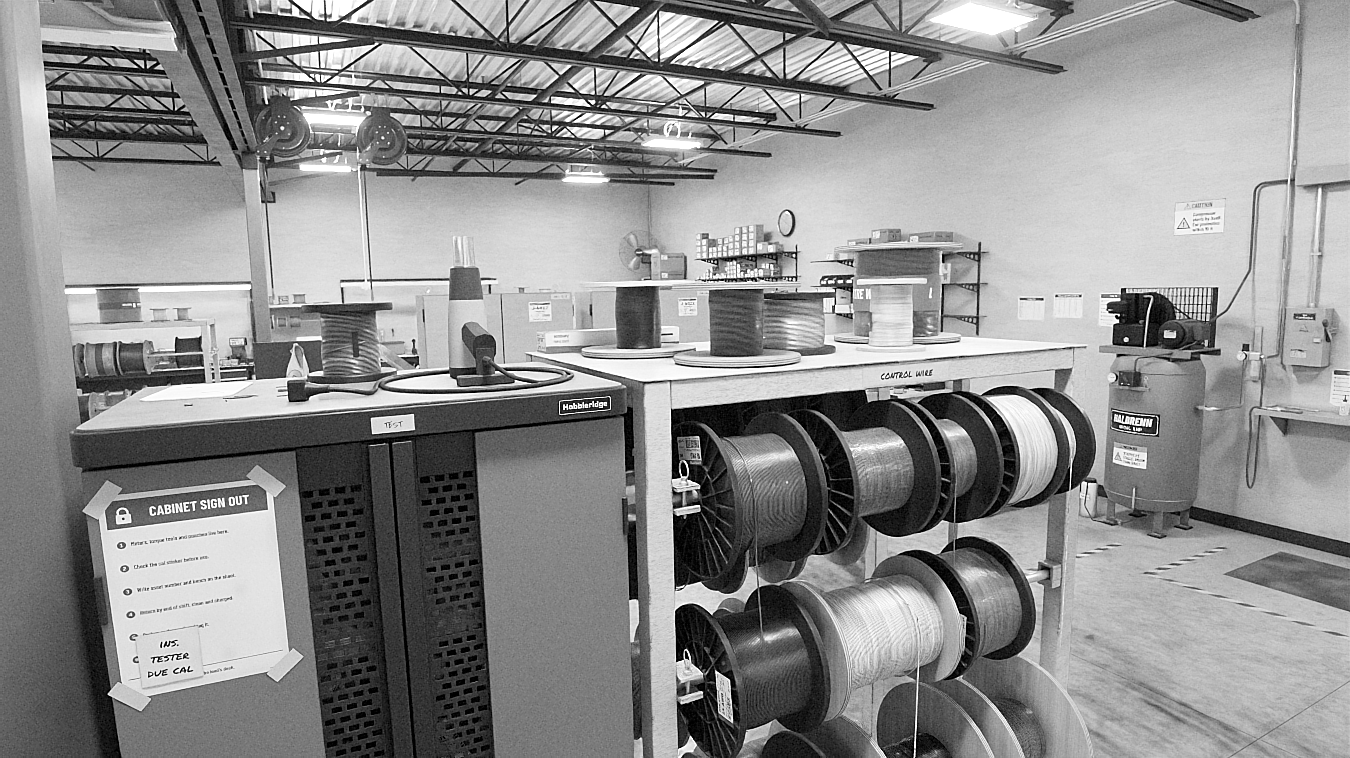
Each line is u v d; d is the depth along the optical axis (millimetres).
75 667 995
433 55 7142
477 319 1253
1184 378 4978
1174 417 5018
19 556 955
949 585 1519
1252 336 5083
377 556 992
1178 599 4136
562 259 13050
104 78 7547
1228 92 5088
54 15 3336
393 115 9643
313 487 974
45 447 957
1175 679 3296
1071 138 6195
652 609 1237
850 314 8780
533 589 1116
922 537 5310
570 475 1124
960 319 7117
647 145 9175
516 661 1115
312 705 986
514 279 12697
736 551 1179
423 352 5836
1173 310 5299
